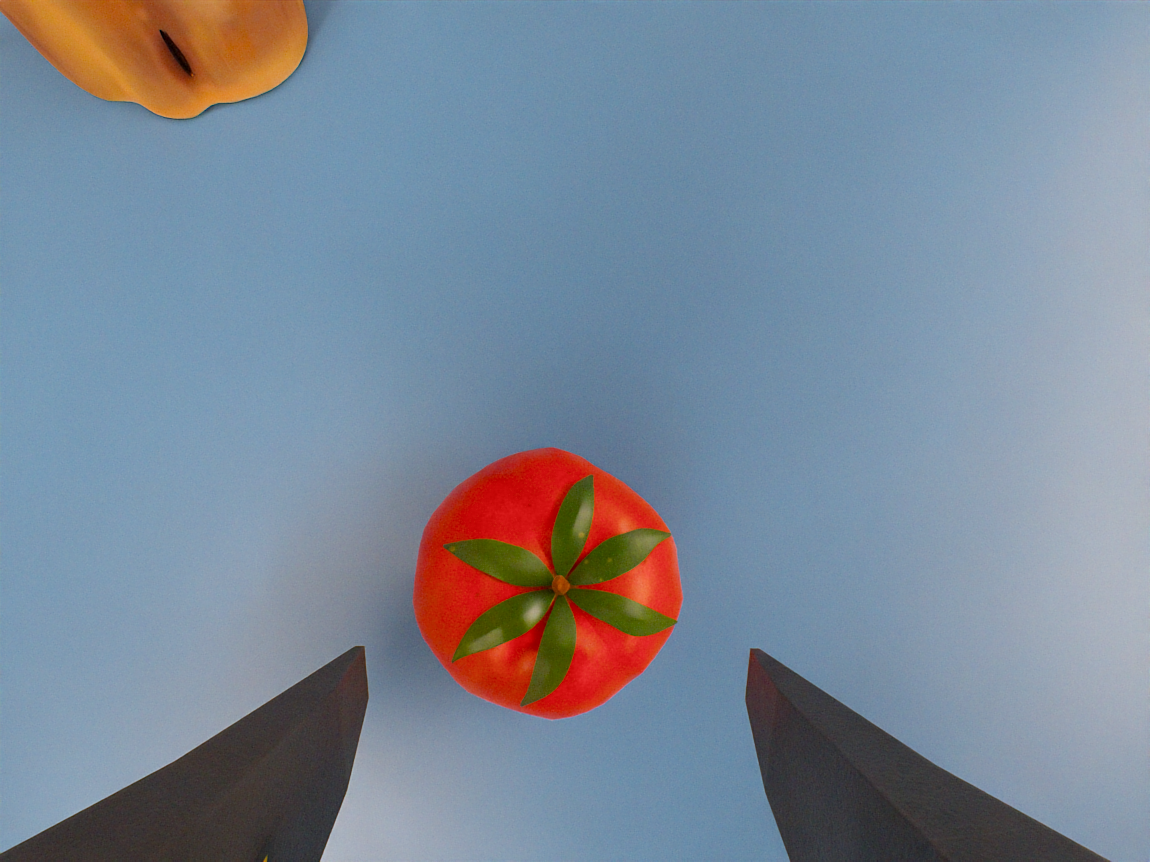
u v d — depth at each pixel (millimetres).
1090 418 204
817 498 195
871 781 81
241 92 191
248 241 191
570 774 181
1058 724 192
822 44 212
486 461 189
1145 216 213
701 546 191
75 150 191
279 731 92
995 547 197
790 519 193
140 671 176
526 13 206
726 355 198
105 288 187
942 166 210
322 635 180
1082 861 68
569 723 182
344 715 108
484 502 149
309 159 195
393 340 191
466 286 194
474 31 204
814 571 192
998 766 189
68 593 177
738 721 186
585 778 181
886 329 202
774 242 203
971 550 196
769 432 196
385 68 200
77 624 176
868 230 205
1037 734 191
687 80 207
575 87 204
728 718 186
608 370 194
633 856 180
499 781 179
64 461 181
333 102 198
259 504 183
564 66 204
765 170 205
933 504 197
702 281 200
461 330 193
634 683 185
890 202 207
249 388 187
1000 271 207
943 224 207
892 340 202
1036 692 193
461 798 178
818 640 190
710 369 197
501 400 191
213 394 186
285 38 184
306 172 195
